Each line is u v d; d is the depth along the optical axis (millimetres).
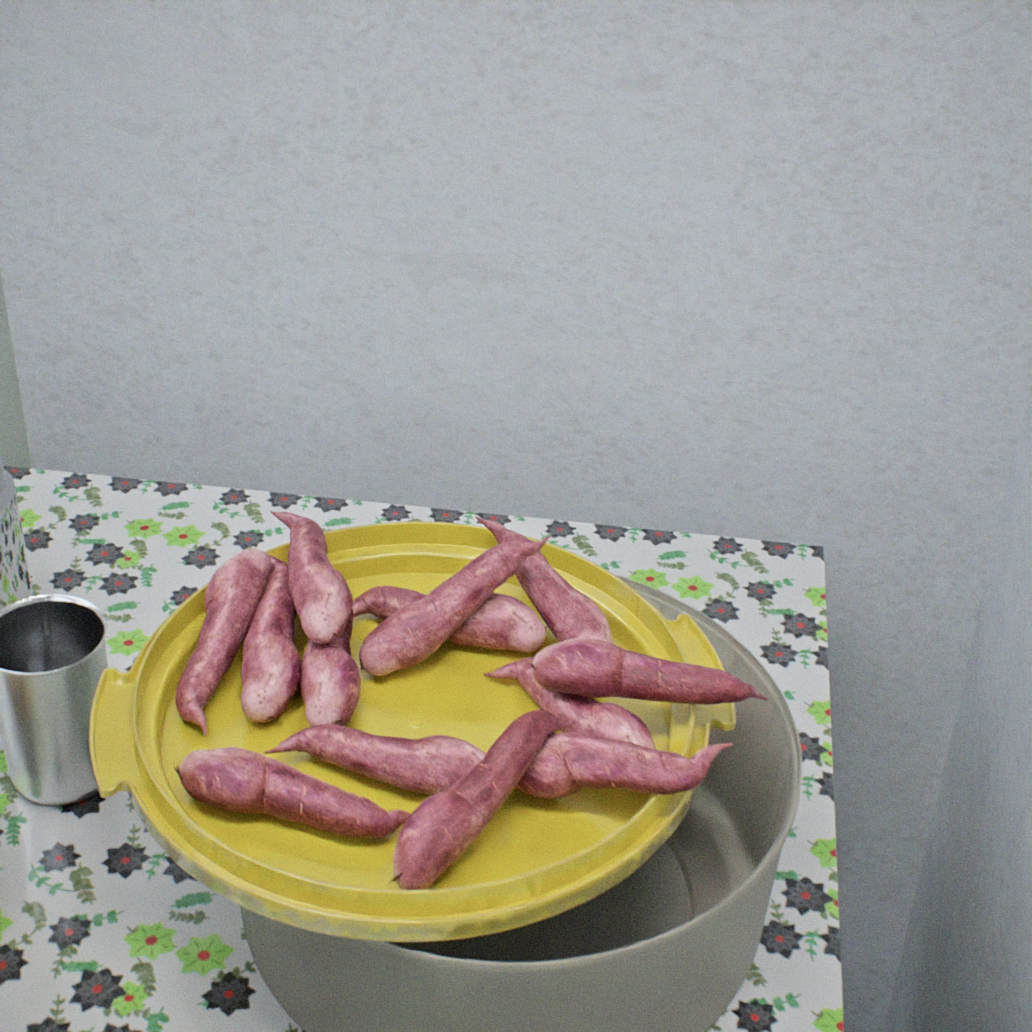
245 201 1308
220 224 1323
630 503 1405
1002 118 1178
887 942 1638
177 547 1268
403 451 1413
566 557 1003
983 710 1336
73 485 1333
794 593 1242
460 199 1278
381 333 1353
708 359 1319
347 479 1438
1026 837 1120
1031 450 1255
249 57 1242
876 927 1630
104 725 885
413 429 1399
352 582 1019
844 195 1227
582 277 1297
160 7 1232
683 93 1205
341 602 920
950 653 1437
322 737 872
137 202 1324
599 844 803
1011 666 1239
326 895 780
